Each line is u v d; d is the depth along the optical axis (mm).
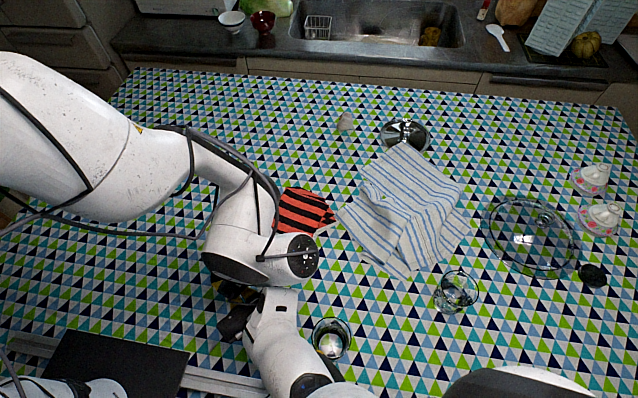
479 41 1344
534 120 1131
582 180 929
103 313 773
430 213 850
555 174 990
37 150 247
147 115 1188
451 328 738
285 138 1102
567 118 1134
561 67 1224
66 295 800
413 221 844
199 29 1447
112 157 289
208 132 1128
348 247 863
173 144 369
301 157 1051
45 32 1345
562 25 1163
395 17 1634
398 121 1135
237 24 1363
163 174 343
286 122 1148
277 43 1363
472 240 866
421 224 840
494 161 1025
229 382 651
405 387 672
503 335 726
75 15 1274
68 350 683
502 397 192
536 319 745
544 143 1066
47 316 771
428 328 739
